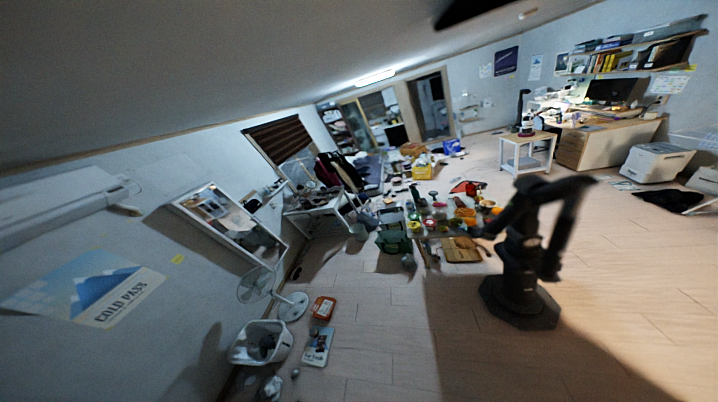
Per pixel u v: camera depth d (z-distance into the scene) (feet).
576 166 8.154
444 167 12.289
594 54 7.557
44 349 2.931
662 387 3.123
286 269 7.815
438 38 4.165
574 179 1.899
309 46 2.006
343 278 6.880
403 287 5.924
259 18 1.199
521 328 4.176
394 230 7.156
